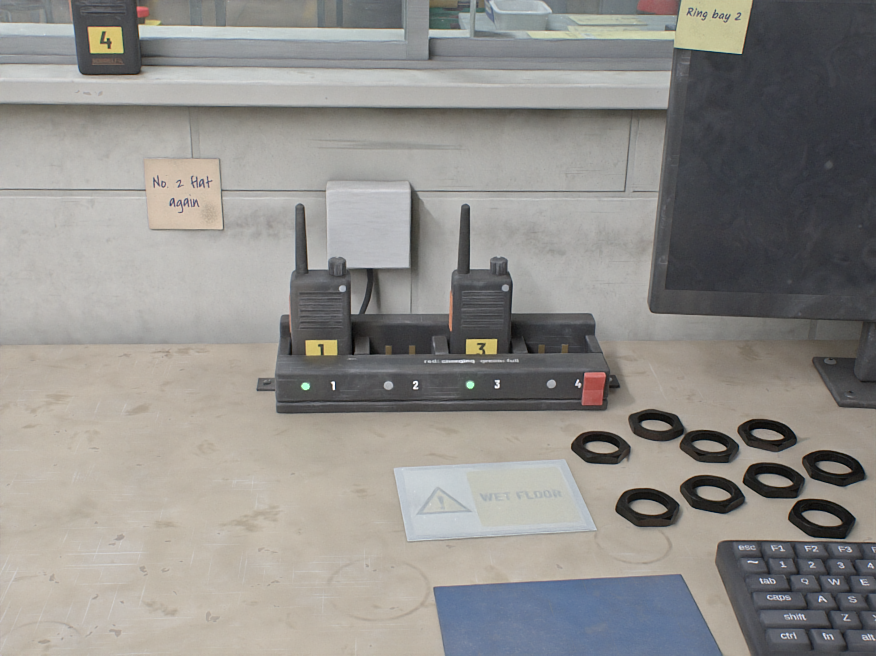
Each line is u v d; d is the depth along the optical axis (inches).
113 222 47.85
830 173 42.13
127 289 49.08
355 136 47.04
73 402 44.29
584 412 44.48
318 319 44.12
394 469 40.20
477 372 43.62
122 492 38.61
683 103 41.32
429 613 33.17
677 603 33.68
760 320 51.60
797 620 32.00
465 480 39.59
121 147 46.61
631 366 48.28
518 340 46.11
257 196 47.79
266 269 49.12
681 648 31.88
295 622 32.68
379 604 33.49
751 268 43.72
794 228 43.02
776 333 51.92
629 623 32.80
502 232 49.13
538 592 33.99
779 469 40.50
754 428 43.48
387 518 37.54
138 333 49.93
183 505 37.98
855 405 45.22
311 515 37.60
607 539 36.75
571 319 46.65
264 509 37.86
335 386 43.44
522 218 48.93
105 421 42.99
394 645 31.88
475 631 32.31
